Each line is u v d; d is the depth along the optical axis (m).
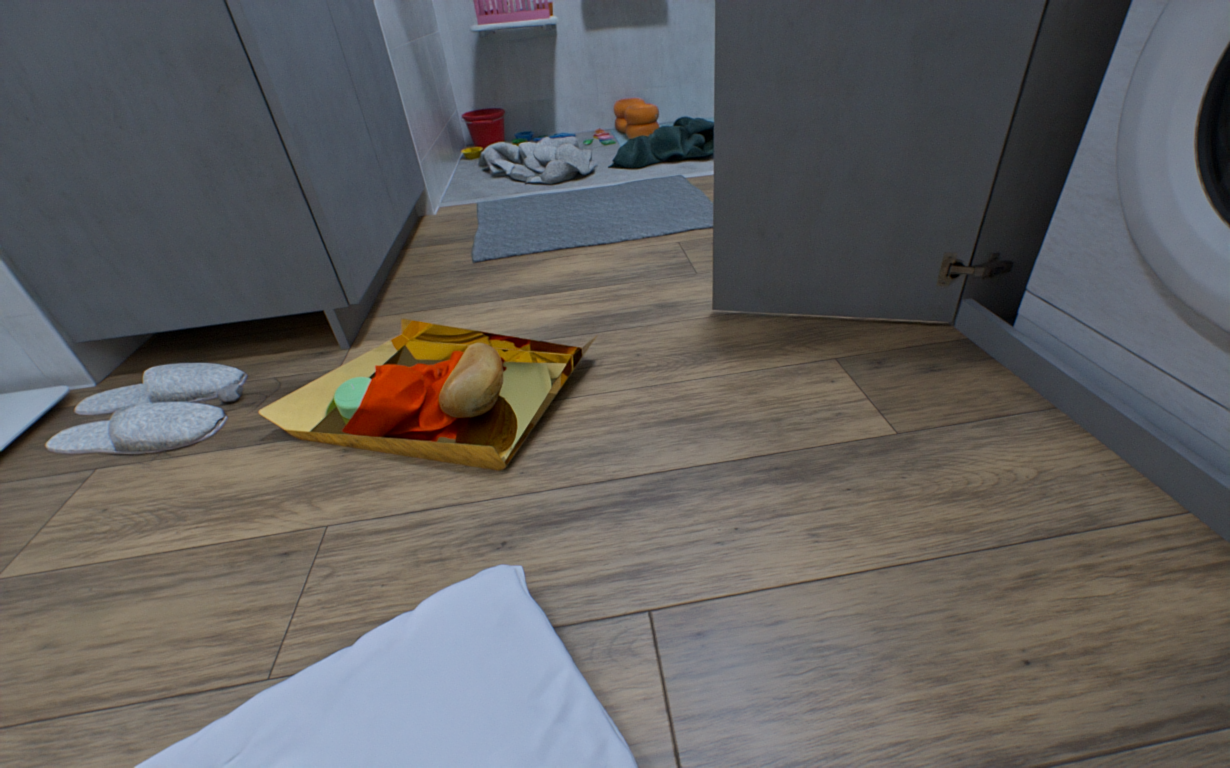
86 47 0.789
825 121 0.863
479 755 0.404
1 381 1.033
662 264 1.325
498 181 2.033
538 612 0.536
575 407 0.894
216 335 1.197
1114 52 0.697
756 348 0.996
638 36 2.456
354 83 1.209
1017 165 0.848
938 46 0.777
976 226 0.897
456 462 0.801
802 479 0.731
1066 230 0.800
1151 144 0.641
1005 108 0.799
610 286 1.248
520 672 0.467
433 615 0.521
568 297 1.219
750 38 0.825
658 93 2.596
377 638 0.504
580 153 1.983
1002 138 0.820
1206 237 0.602
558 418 0.875
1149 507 0.654
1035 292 0.870
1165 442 0.662
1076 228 0.784
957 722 0.486
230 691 0.557
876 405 0.843
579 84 2.527
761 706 0.508
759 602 0.592
